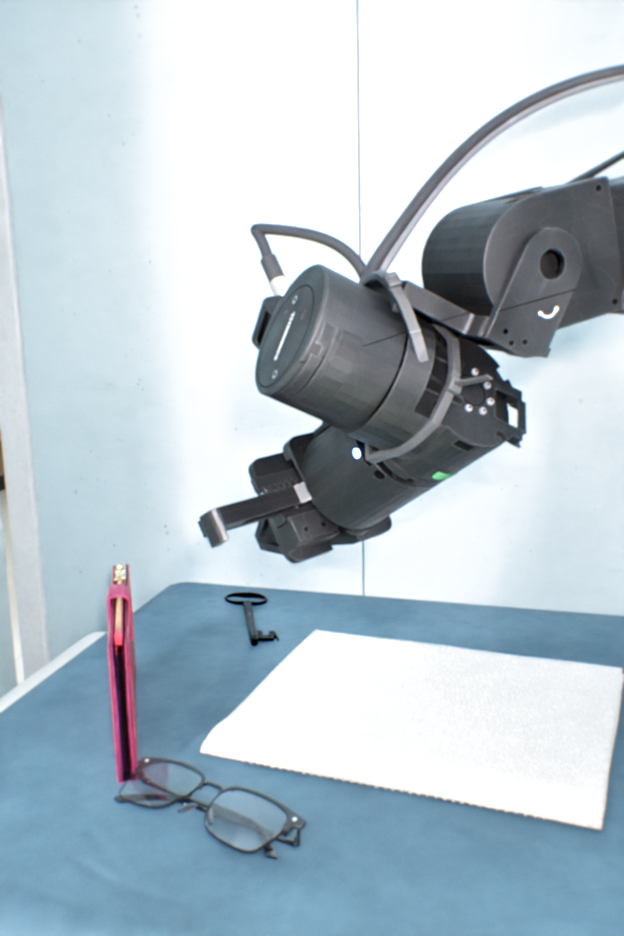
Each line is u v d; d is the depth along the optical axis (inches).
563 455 39.66
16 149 43.82
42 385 46.07
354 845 23.68
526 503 40.53
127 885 22.31
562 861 22.87
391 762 26.90
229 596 41.37
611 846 23.42
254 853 23.44
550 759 26.86
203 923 20.95
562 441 39.55
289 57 39.42
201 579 45.83
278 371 15.60
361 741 28.17
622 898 21.49
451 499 41.44
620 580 40.08
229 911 21.33
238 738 28.35
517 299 15.73
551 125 37.10
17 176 44.10
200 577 45.83
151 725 30.22
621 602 40.27
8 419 46.64
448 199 38.80
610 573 40.14
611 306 16.74
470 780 25.90
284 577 44.55
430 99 38.18
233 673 34.02
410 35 37.89
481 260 15.74
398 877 22.40
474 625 38.11
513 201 16.38
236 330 42.63
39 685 33.66
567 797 24.86
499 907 21.27
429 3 37.43
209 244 42.13
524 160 37.66
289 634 37.57
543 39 36.54
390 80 38.47
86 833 24.43
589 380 38.72
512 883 22.09
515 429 16.90
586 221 16.22
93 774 27.32
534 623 38.18
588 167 37.04
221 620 39.24
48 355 45.63
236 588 43.19
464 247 16.31
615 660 34.44
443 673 32.80
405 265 39.87
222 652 35.92
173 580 46.29
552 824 24.40
